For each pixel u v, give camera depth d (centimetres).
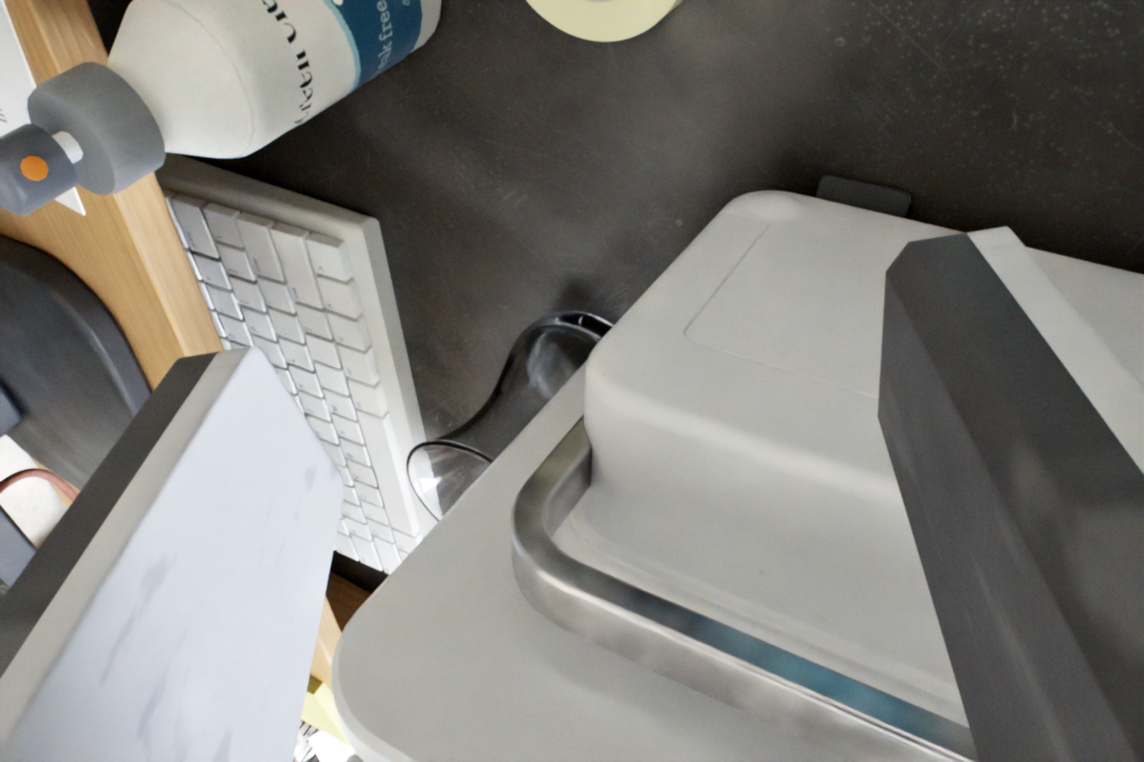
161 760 5.2
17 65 22.0
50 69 21.5
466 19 25.2
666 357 16.4
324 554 7.7
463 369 37.7
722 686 13.4
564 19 21.5
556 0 21.2
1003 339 5.0
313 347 39.3
